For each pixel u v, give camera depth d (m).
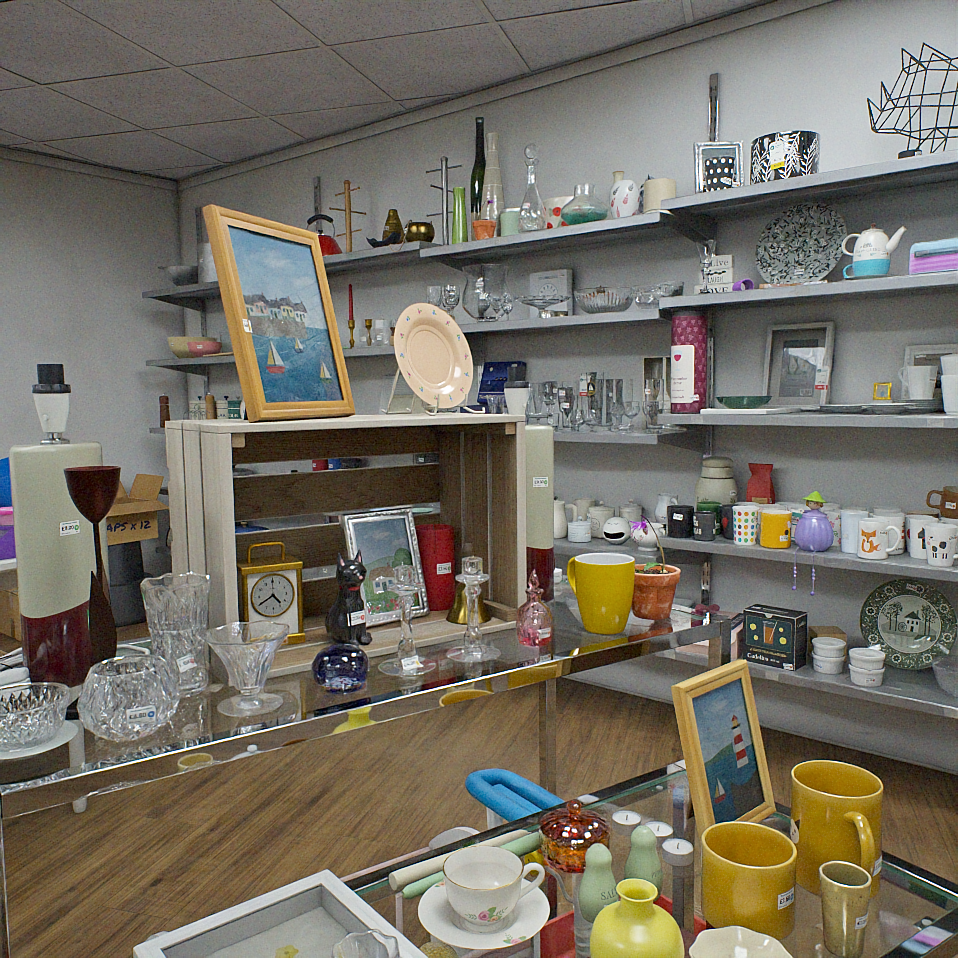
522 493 1.300
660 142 2.994
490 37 2.955
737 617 2.780
